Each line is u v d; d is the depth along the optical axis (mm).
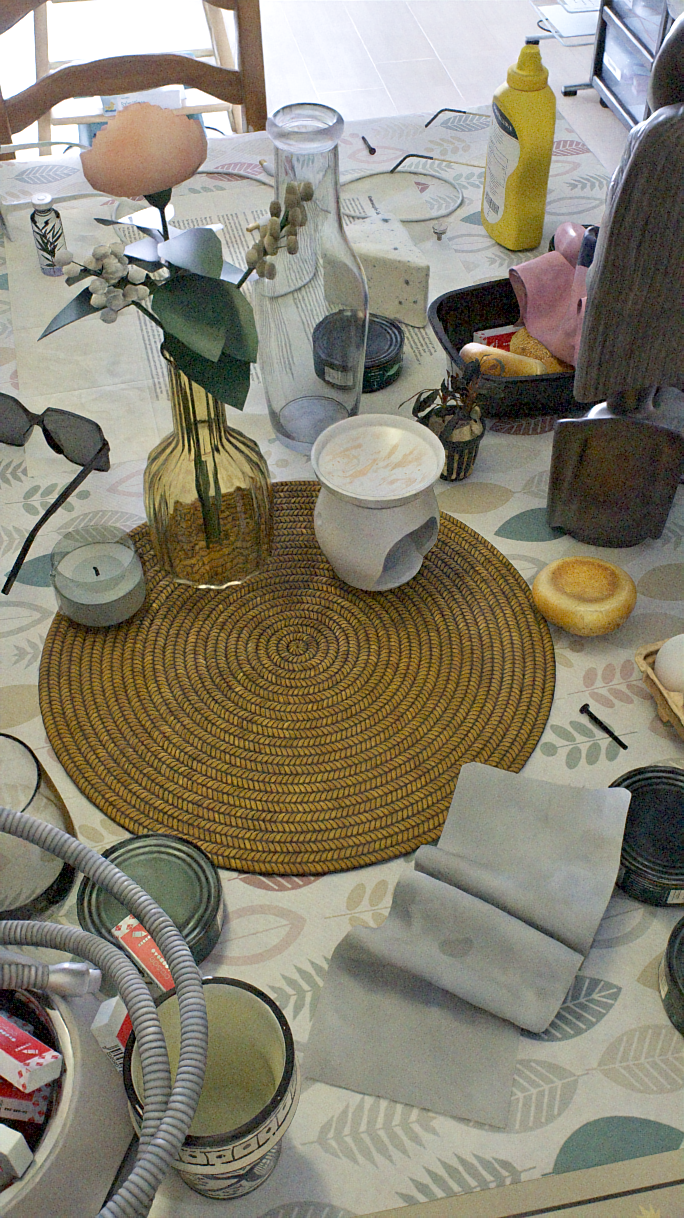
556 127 1439
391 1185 625
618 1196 617
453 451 973
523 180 1196
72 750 810
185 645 876
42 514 979
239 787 791
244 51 1648
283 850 758
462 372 956
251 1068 624
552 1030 682
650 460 879
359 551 862
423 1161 633
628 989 698
